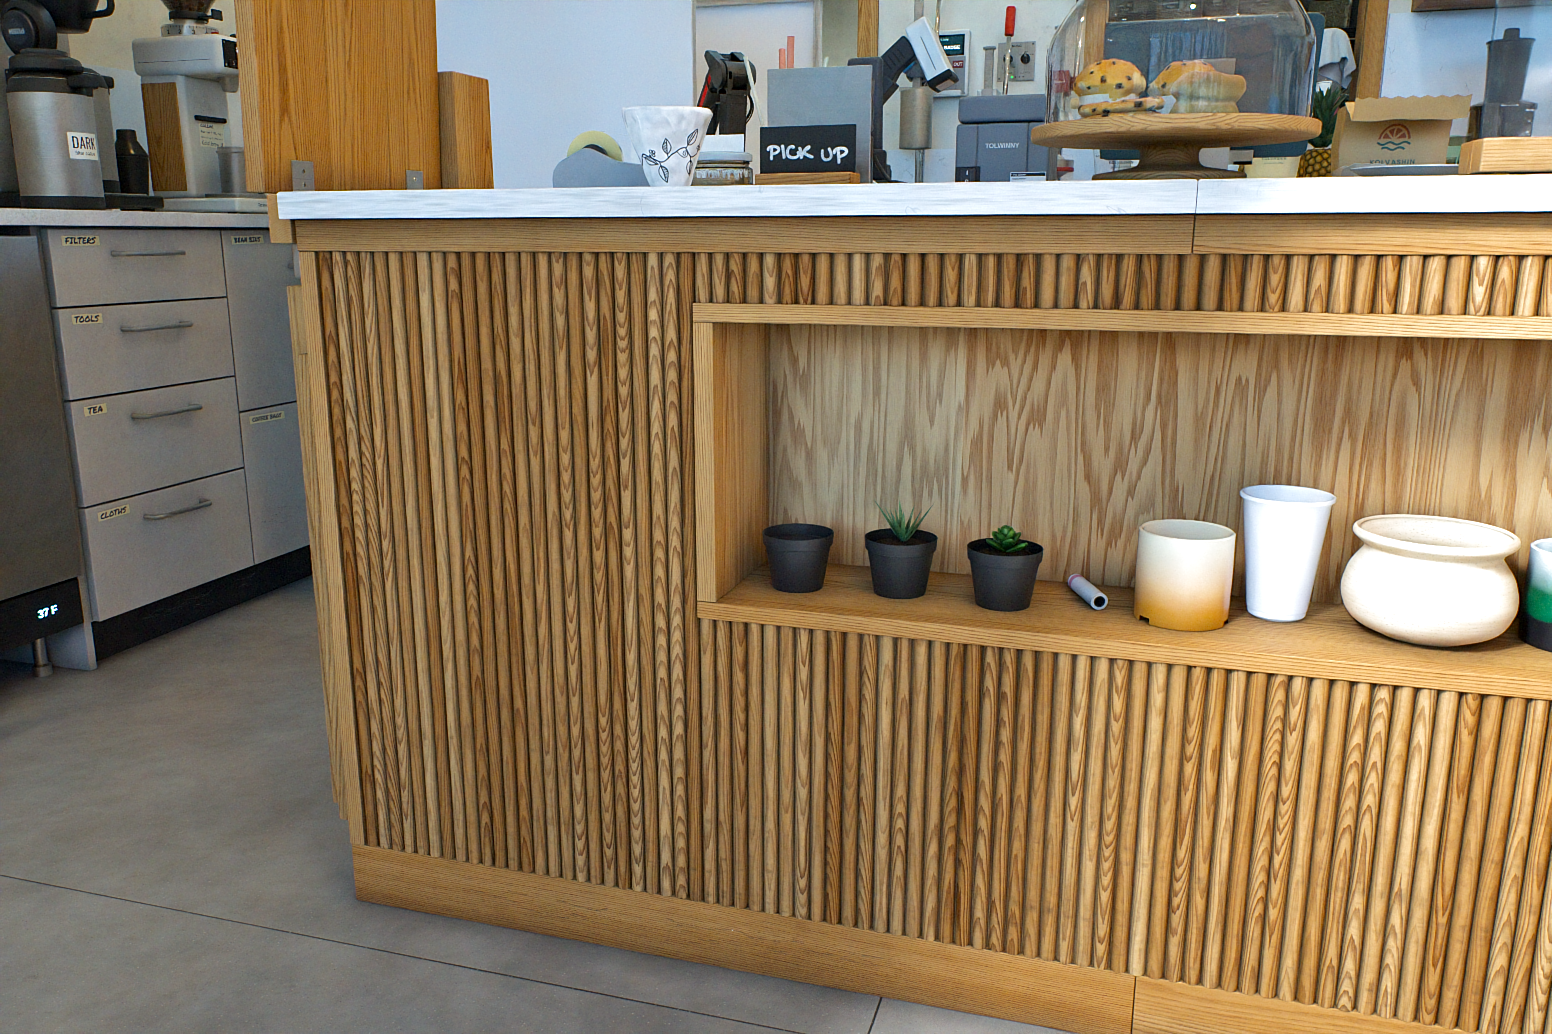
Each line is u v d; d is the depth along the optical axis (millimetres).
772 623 1349
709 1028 1360
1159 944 1299
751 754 1396
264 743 2126
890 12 3863
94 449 2427
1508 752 1152
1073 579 1397
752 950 1454
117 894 1639
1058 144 1285
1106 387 1383
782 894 1424
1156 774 1260
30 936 1541
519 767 1496
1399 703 1173
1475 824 1175
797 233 1243
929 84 1721
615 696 1433
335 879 1676
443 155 1755
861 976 1417
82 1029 1360
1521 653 1197
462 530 1448
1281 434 1338
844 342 1462
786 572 1394
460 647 1483
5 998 1415
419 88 1685
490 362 1387
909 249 1213
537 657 1460
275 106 1416
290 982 1445
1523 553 1293
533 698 1468
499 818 1523
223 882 1669
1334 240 1098
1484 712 1154
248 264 2807
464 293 1376
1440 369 1278
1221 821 1250
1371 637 1245
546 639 1446
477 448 1415
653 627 1405
